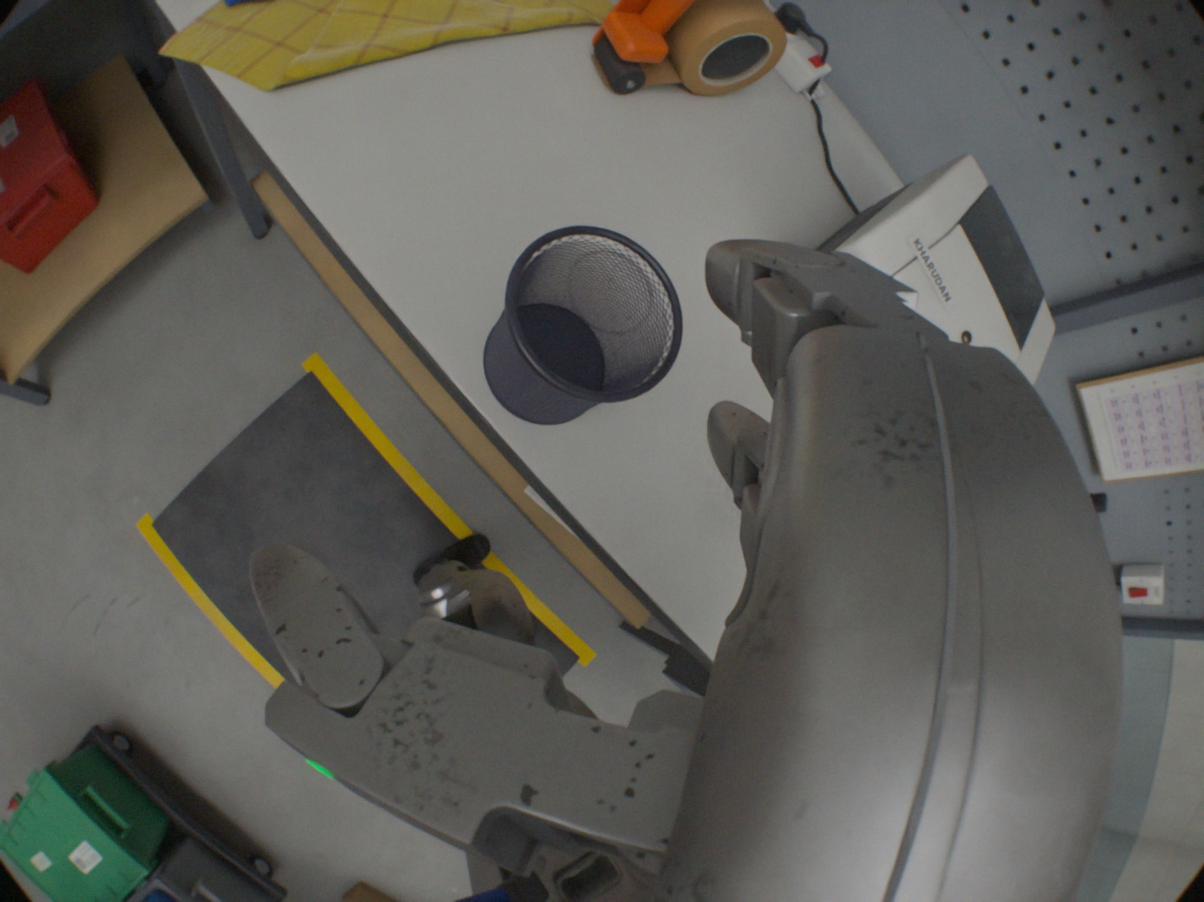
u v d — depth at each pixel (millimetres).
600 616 1241
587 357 321
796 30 428
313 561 80
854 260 96
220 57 235
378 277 279
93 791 469
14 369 572
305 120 265
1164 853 642
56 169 486
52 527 711
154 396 869
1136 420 430
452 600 572
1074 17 225
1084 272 409
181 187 768
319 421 1029
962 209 290
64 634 686
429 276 292
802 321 80
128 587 791
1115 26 195
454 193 303
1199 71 146
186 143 915
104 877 389
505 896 106
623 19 306
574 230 223
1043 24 258
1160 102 208
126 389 837
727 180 401
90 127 646
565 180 337
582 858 191
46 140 458
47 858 327
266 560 78
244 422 961
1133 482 488
